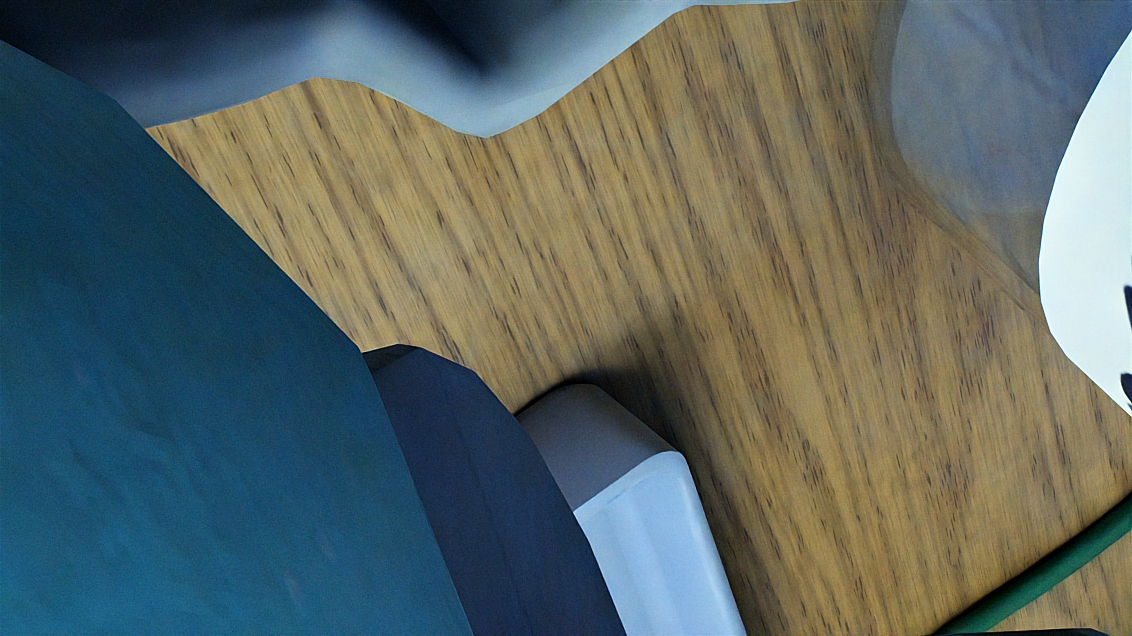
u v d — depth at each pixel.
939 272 0.480
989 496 0.531
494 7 0.250
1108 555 0.569
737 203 0.440
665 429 0.464
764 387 0.472
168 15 0.227
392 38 0.236
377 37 0.235
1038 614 0.567
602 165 0.418
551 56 0.248
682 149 0.426
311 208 0.390
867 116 0.445
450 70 0.242
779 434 0.482
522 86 0.248
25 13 0.222
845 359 0.480
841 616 0.527
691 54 0.414
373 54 0.236
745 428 0.476
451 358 0.424
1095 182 0.397
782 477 0.490
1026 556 0.551
